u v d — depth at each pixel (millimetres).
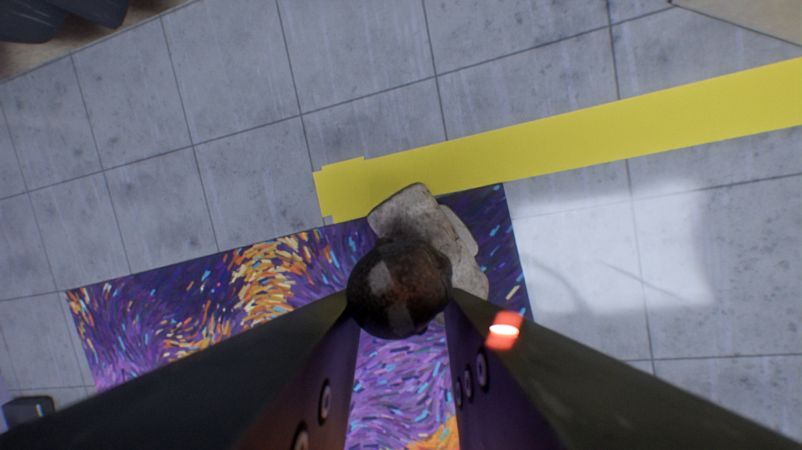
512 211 205
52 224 306
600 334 202
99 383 316
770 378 184
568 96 189
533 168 199
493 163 204
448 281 97
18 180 309
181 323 281
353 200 230
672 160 181
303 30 222
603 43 182
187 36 245
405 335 85
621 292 196
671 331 193
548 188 198
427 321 87
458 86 203
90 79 272
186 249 272
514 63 194
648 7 175
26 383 347
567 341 58
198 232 267
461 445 81
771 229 175
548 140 195
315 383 55
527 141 197
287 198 243
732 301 183
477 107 202
